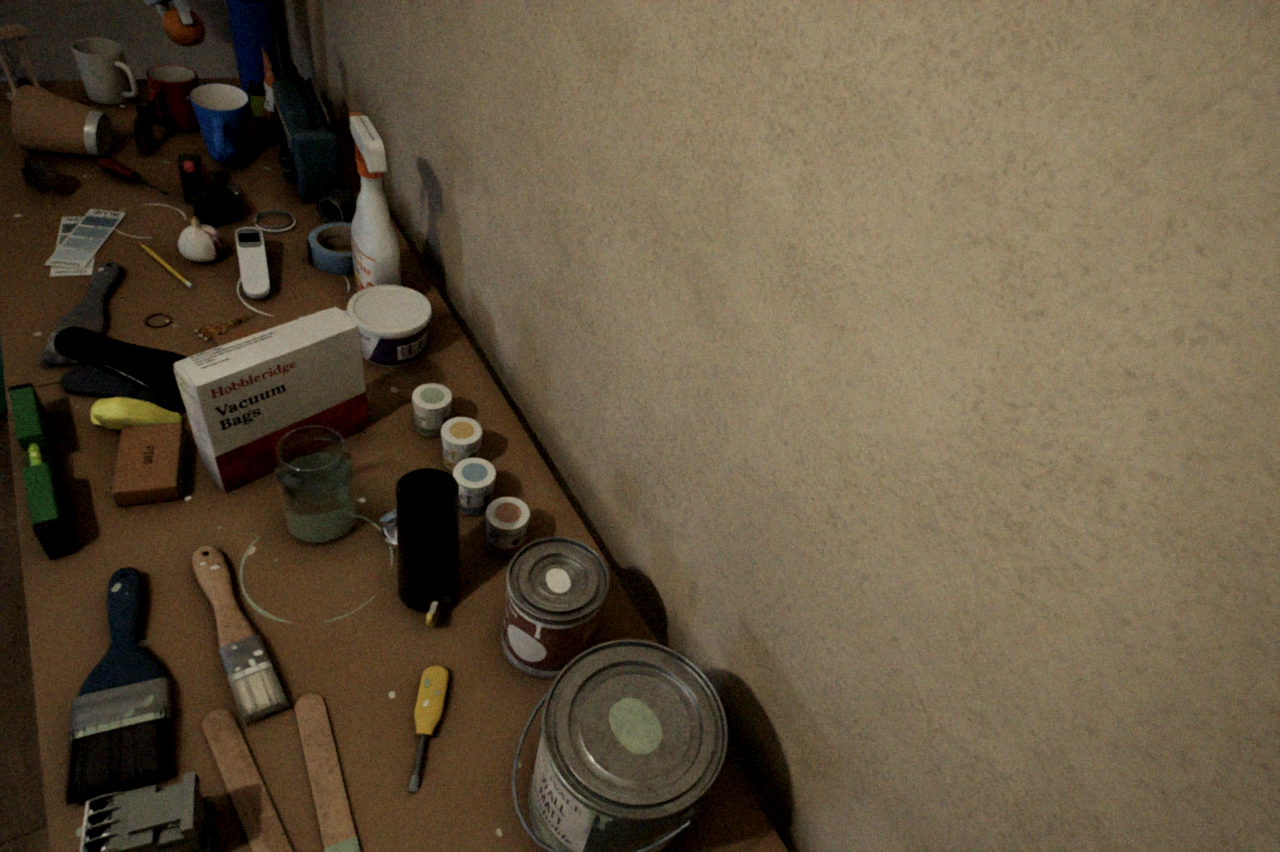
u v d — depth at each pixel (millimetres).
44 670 743
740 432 699
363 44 1365
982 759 550
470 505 953
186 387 822
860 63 490
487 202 1066
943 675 562
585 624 783
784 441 649
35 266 1128
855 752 674
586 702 667
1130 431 405
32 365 999
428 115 1177
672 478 824
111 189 1291
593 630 817
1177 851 442
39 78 2227
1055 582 465
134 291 1132
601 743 645
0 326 1035
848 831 712
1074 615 460
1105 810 475
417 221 1356
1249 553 372
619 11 695
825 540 636
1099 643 451
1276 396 347
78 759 681
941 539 532
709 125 629
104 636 777
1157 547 408
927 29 445
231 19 1482
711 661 852
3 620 1517
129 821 606
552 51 813
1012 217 430
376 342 1088
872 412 556
